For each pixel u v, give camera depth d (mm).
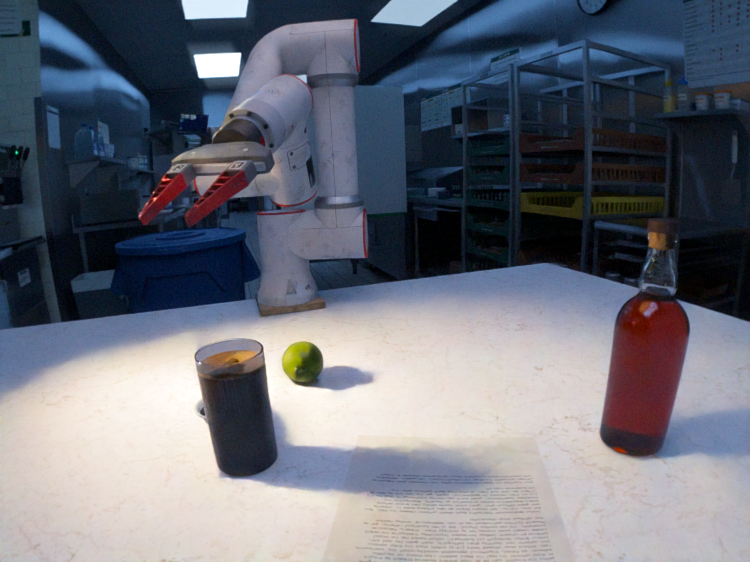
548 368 653
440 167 4687
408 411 554
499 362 686
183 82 5881
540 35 2872
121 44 3792
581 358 679
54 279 2422
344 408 567
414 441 487
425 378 645
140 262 1857
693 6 1711
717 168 1757
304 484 417
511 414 532
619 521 331
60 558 291
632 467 401
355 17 3912
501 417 527
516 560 307
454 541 335
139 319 964
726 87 1663
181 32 3800
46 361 710
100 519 344
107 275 2798
